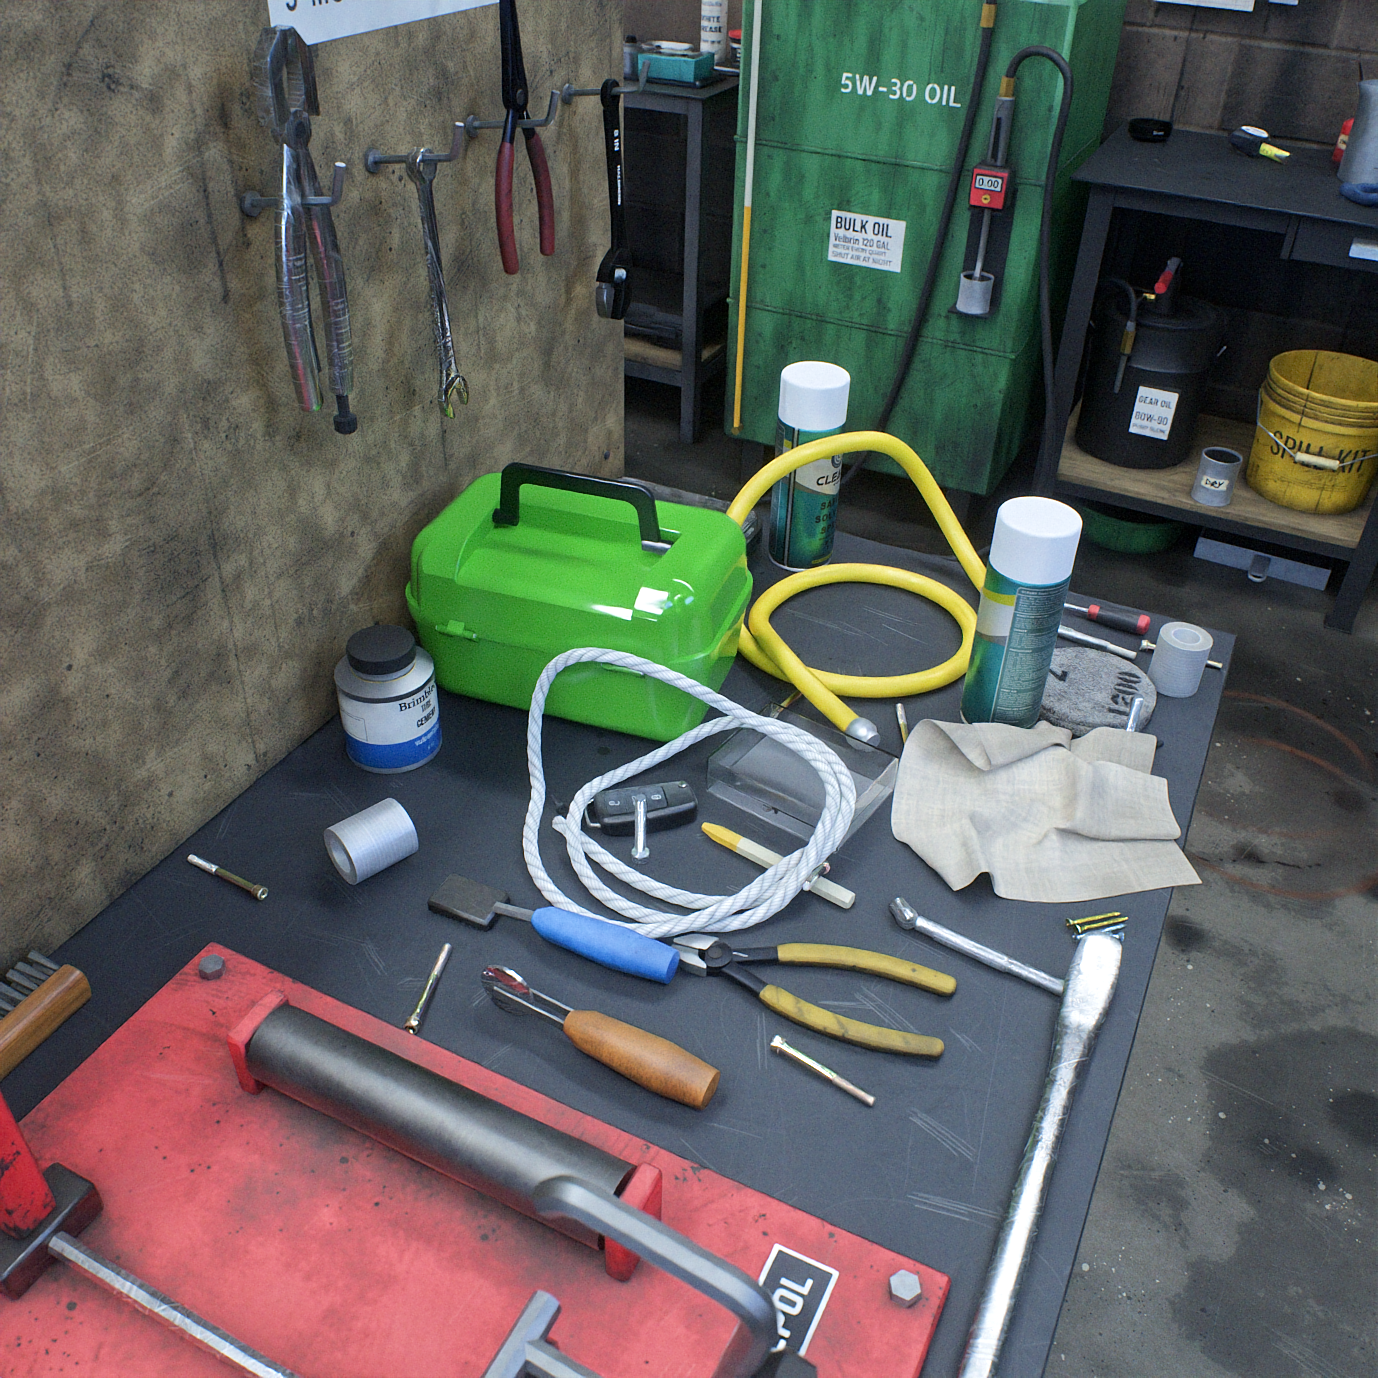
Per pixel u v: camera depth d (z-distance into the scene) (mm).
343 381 824
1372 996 1957
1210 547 3028
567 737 993
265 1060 679
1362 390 2839
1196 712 1040
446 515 965
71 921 804
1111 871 884
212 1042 737
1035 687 975
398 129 870
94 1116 694
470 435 1063
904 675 1041
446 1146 638
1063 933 838
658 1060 714
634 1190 615
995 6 2389
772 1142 705
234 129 740
